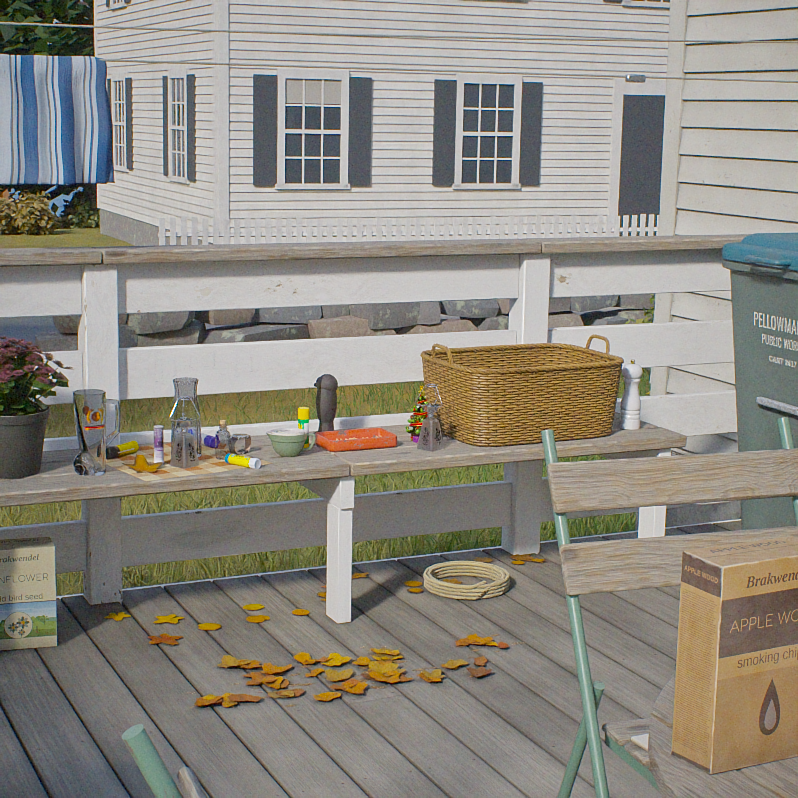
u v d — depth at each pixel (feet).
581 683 7.292
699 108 19.864
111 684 11.883
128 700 11.570
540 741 10.963
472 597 14.065
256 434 14.245
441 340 14.883
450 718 11.352
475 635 13.022
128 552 13.929
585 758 10.695
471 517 15.375
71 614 13.597
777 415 14.896
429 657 12.604
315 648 12.770
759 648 4.829
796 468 7.887
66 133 12.491
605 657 12.678
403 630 13.252
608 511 16.061
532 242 14.918
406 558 15.377
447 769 10.471
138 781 10.190
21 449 12.263
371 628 13.286
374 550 21.131
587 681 7.286
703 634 4.796
